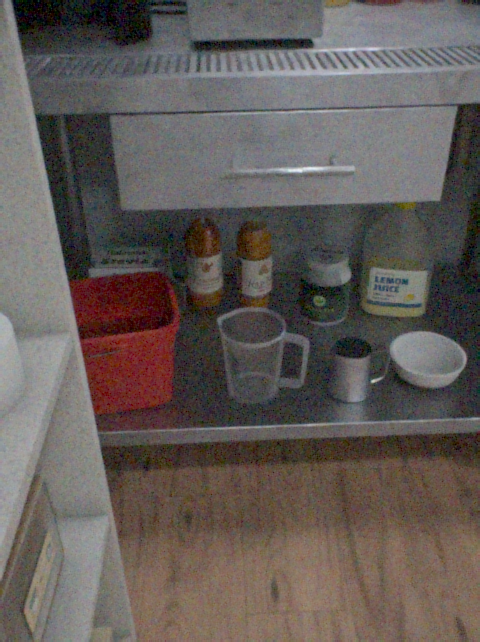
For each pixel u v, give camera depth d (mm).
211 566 1146
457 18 1029
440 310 1399
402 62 787
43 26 1013
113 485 1305
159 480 1314
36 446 510
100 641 823
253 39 841
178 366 1246
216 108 760
